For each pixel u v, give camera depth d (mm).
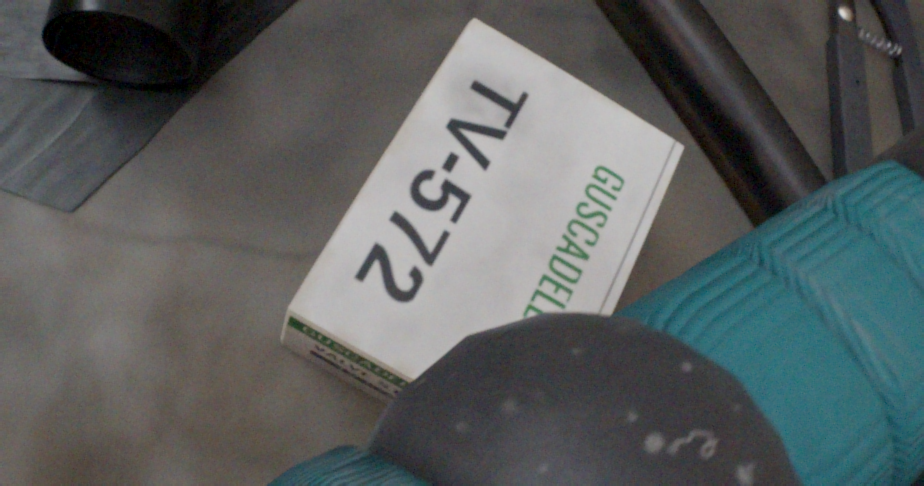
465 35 195
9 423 182
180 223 209
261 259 212
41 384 187
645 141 200
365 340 167
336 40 237
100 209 204
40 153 203
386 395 196
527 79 196
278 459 198
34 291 193
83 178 204
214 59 224
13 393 185
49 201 200
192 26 195
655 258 244
